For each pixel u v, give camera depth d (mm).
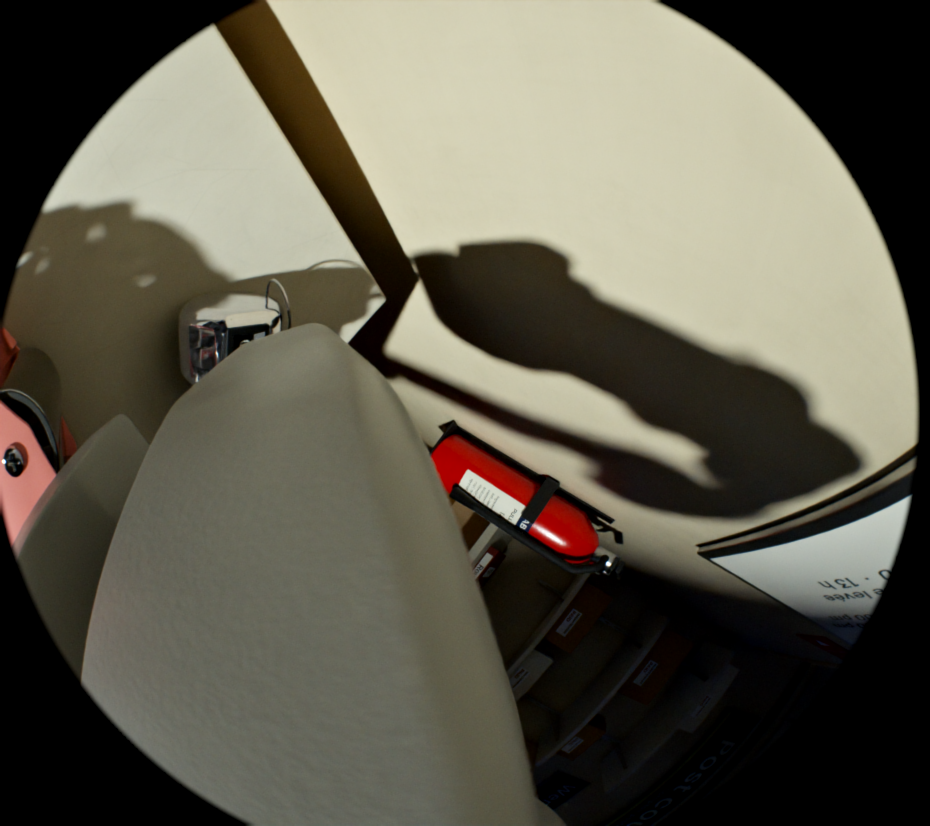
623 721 941
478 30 67
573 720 867
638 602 1185
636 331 175
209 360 106
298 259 158
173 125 66
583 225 138
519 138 113
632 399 234
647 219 112
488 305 256
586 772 842
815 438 117
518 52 72
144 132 56
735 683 823
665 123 69
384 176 185
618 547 766
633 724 916
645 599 1181
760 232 77
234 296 124
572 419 334
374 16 69
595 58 60
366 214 237
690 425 206
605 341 202
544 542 555
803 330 89
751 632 638
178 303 117
